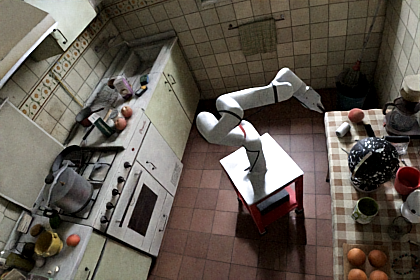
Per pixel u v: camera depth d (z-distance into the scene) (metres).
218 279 1.724
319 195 1.826
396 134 1.087
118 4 2.121
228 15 2.011
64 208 1.302
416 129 1.059
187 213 2.126
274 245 1.732
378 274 0.802
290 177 1.334
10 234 1.394
